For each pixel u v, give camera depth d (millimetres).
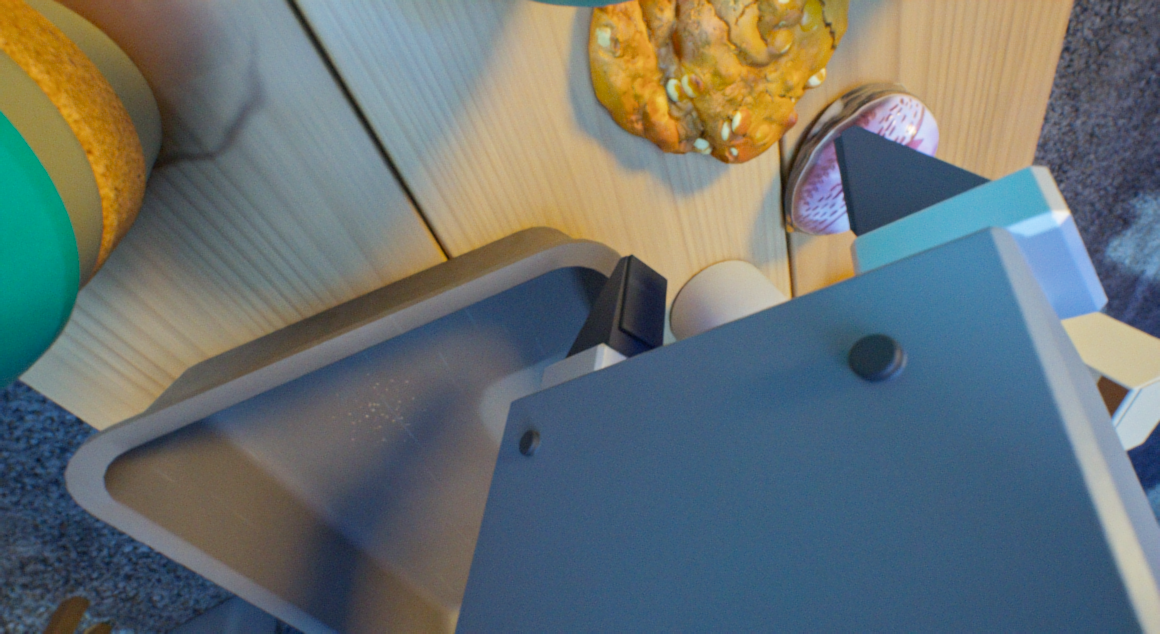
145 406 213
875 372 59
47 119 94
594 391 104
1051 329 52
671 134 202
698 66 183
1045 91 273
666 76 193
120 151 117
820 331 69
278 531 237
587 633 76
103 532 1231
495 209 213
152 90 157
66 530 1205
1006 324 53
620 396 97
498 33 178
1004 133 280
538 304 242
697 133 208
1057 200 66
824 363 67
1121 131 1589
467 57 179
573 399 109
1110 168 1671
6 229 79
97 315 188
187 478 201
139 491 180
